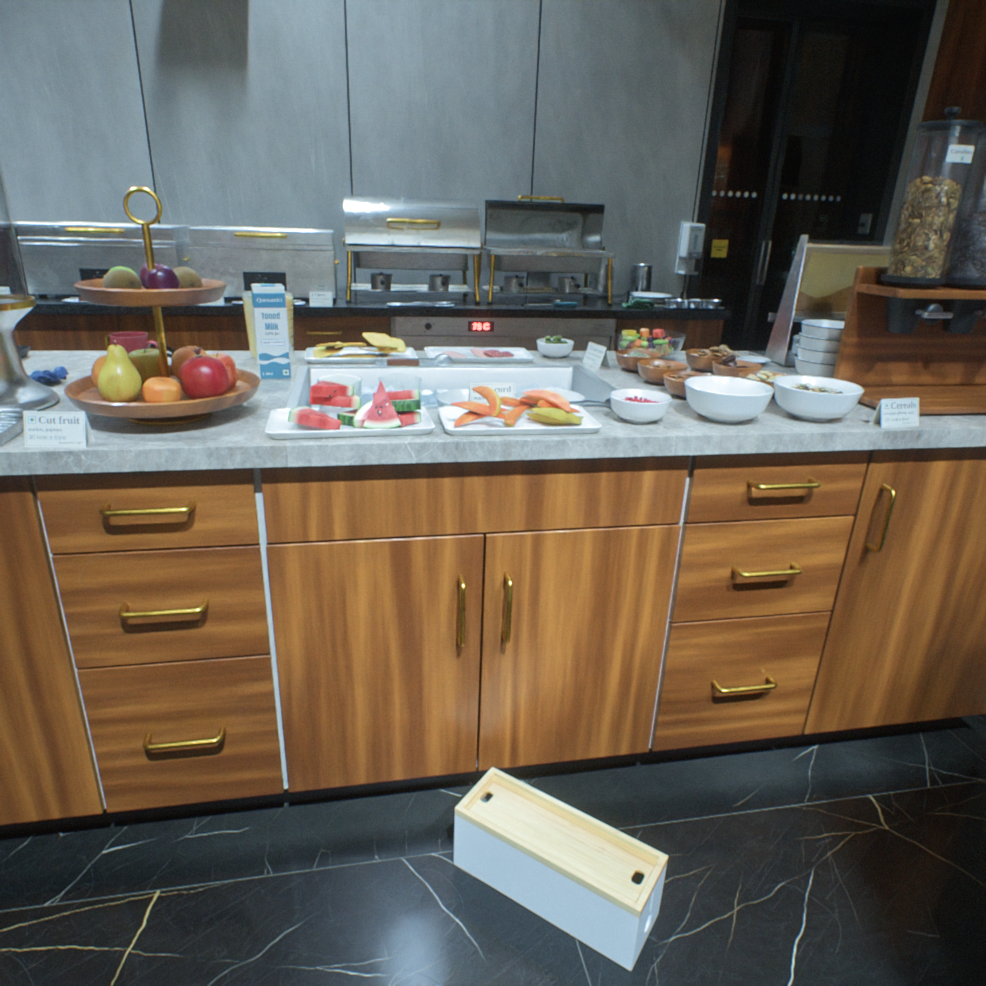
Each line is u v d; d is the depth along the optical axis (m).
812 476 1.462
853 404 1.423
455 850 1.461
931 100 3.890
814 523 1.507
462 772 1.578
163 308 2.866
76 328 2.864
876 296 1.627
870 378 1.704
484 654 1.472
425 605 1.402
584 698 1.565
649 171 3.747
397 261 3.162
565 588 1.449
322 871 1.450
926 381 1.737
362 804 1.619
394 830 1.553
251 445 1.191
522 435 1.300
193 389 1.255
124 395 1.227
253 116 3.319
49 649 1.288
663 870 1.323
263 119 3.331
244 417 1.350
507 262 3.253
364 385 1.843
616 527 1.424
